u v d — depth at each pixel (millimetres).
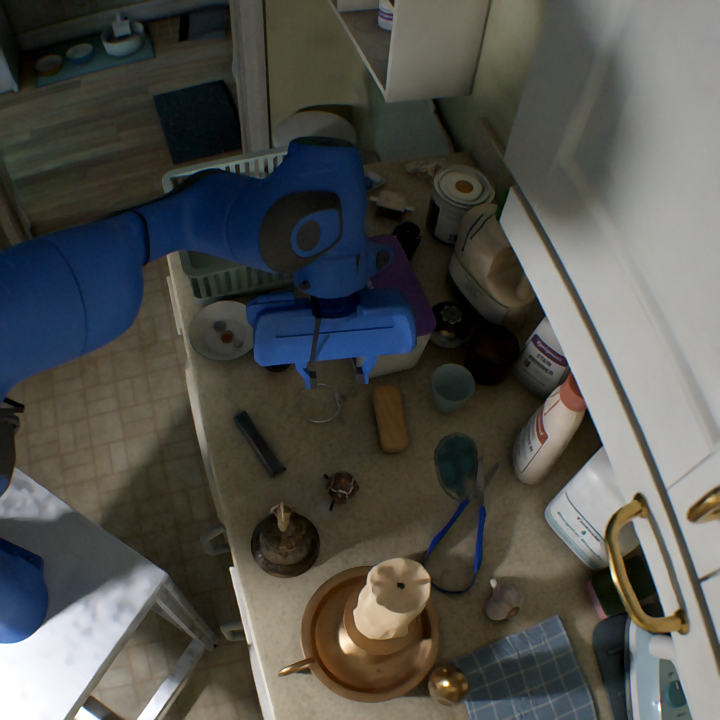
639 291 449
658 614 986
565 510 970
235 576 1175
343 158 698
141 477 2067
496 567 1024
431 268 1212
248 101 1958
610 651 966
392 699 960
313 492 1069
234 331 1160
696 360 411
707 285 371
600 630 981
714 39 285
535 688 958
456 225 1164
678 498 459
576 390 852
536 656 974
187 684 1857
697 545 445
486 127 1217
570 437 926
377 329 856
